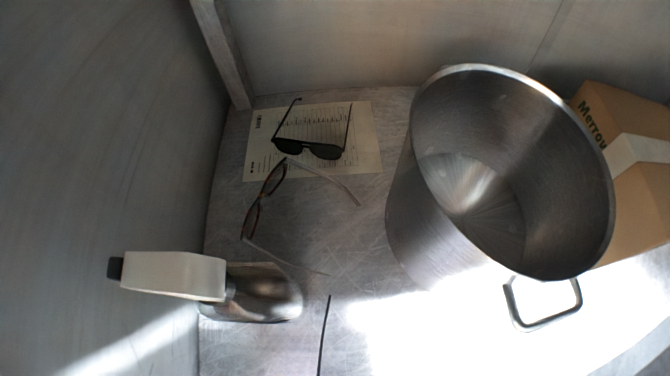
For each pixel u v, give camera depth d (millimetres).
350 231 390
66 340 116
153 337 230
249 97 487
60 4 105
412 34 448
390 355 307
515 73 264
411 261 309
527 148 332
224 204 418
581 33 366
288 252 379
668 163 195
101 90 180
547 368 266
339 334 324
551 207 304
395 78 556
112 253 195
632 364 366
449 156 435
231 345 317
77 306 138
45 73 111
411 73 542
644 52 340
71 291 136
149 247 258
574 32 370
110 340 165
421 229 242
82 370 121
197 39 368
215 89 460
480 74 278
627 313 273
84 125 163
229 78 434
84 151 165
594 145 215
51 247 123
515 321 173
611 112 238
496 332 306
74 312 133
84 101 159
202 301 179
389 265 364
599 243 172
